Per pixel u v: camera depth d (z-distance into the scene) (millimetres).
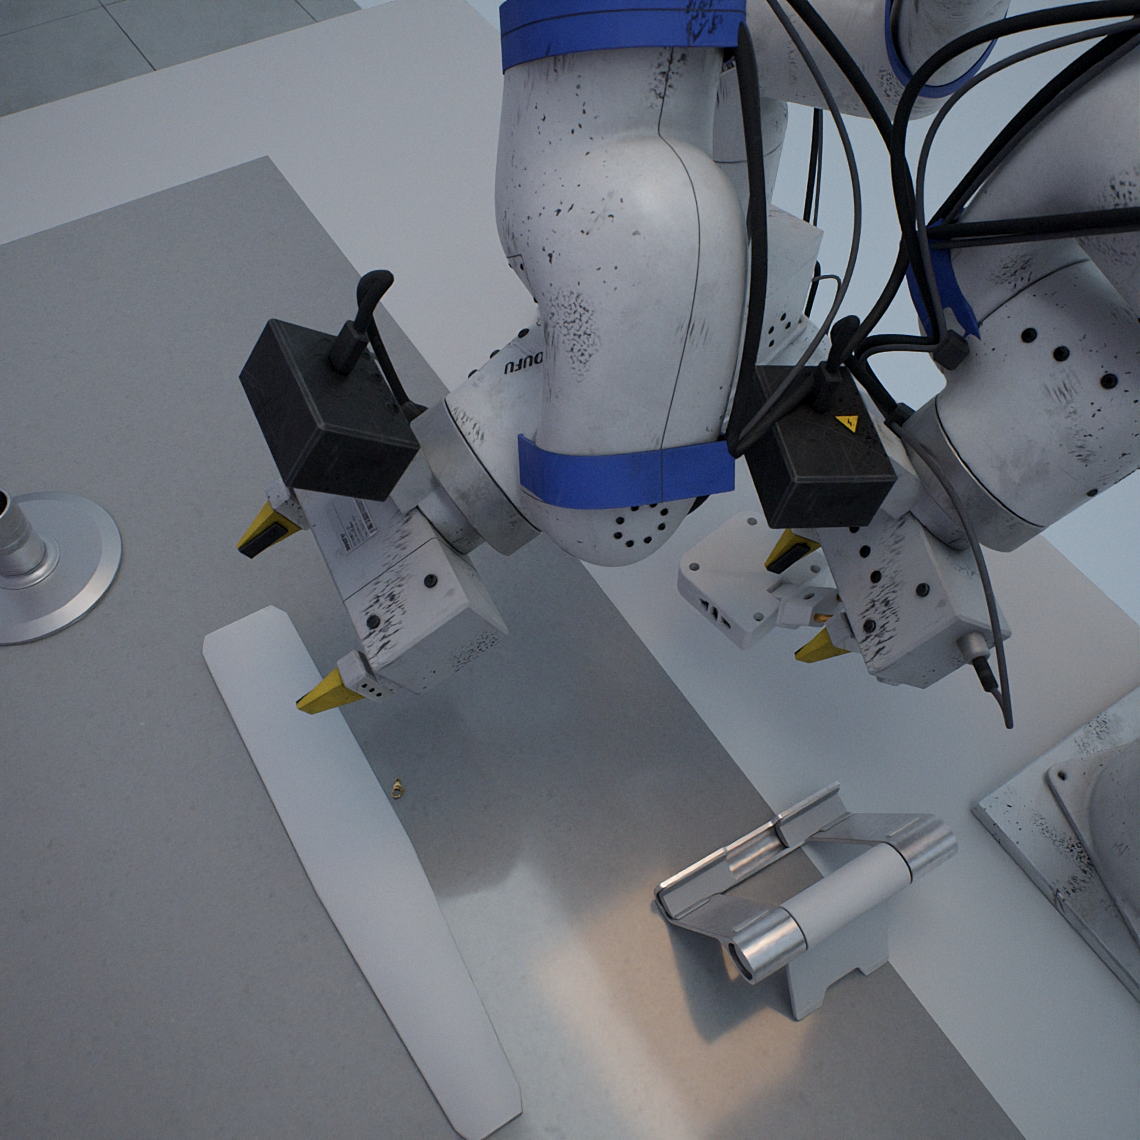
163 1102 502
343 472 393
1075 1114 509
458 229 868
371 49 1015
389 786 593
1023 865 572
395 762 601
